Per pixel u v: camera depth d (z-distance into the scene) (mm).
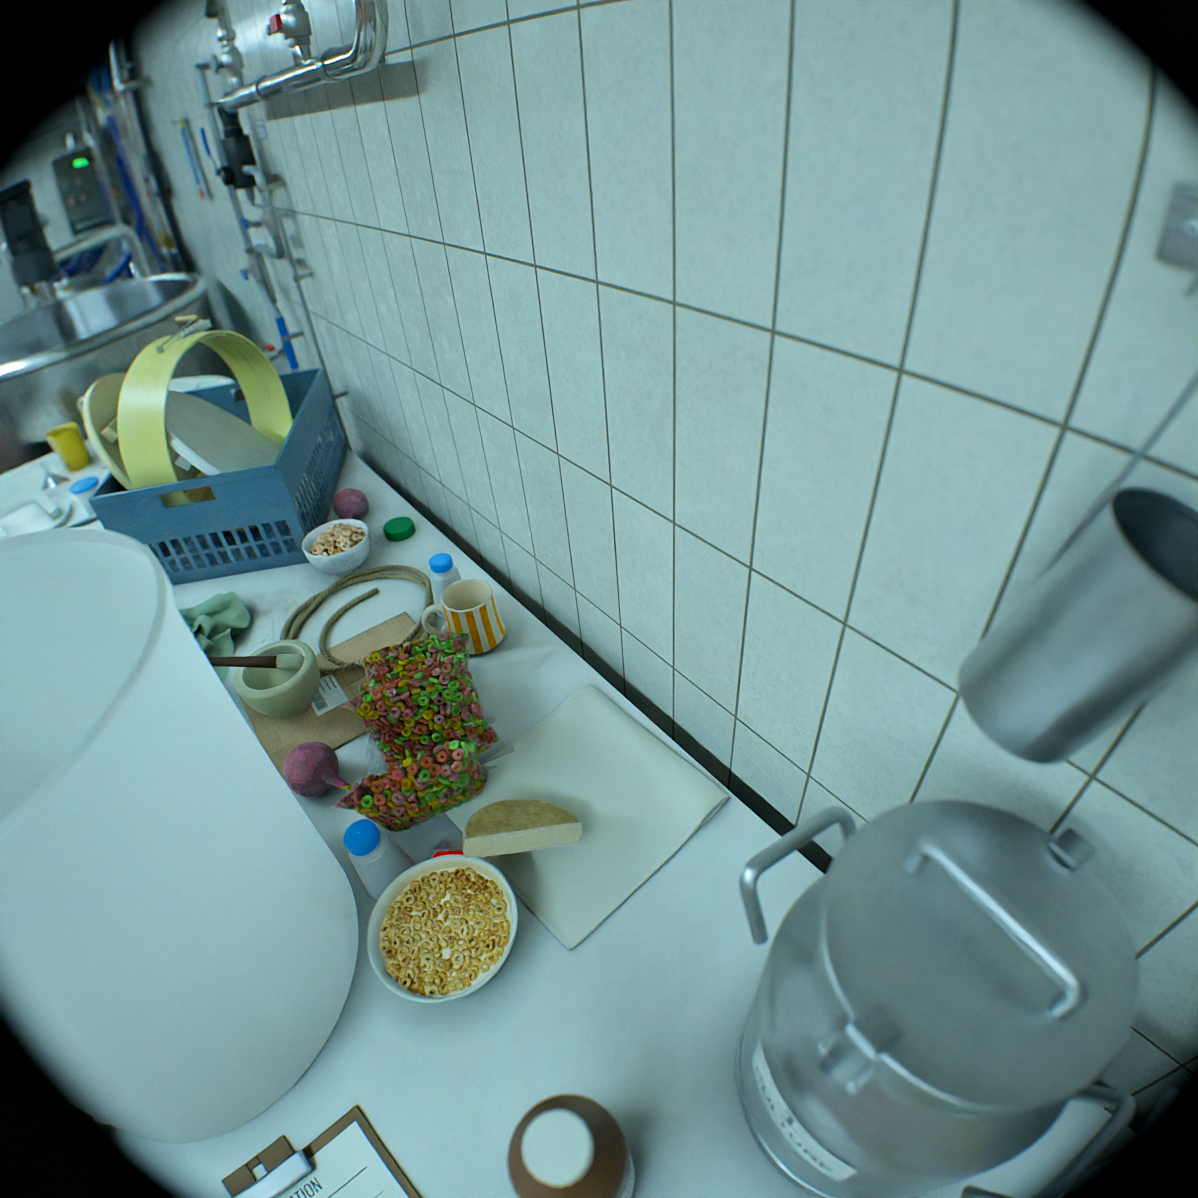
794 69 409
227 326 2821
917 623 550
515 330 854
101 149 3662
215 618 1153
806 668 694
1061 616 341
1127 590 303
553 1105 424
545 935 706
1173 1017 483
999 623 406
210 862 453
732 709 851
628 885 743
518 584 1274
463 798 773
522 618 1116
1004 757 535
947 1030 317
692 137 501
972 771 571
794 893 728
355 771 887
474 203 793
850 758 702
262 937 513
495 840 720
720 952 682
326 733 935
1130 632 308
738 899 727
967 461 450
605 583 977
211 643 1073
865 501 537
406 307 1105
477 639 1027
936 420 455
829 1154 393
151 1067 433
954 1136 335
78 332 2464
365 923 721
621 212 604
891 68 362
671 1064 600
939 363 433
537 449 956
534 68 598
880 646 596
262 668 973
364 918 726
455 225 853
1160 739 415
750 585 706
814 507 584
